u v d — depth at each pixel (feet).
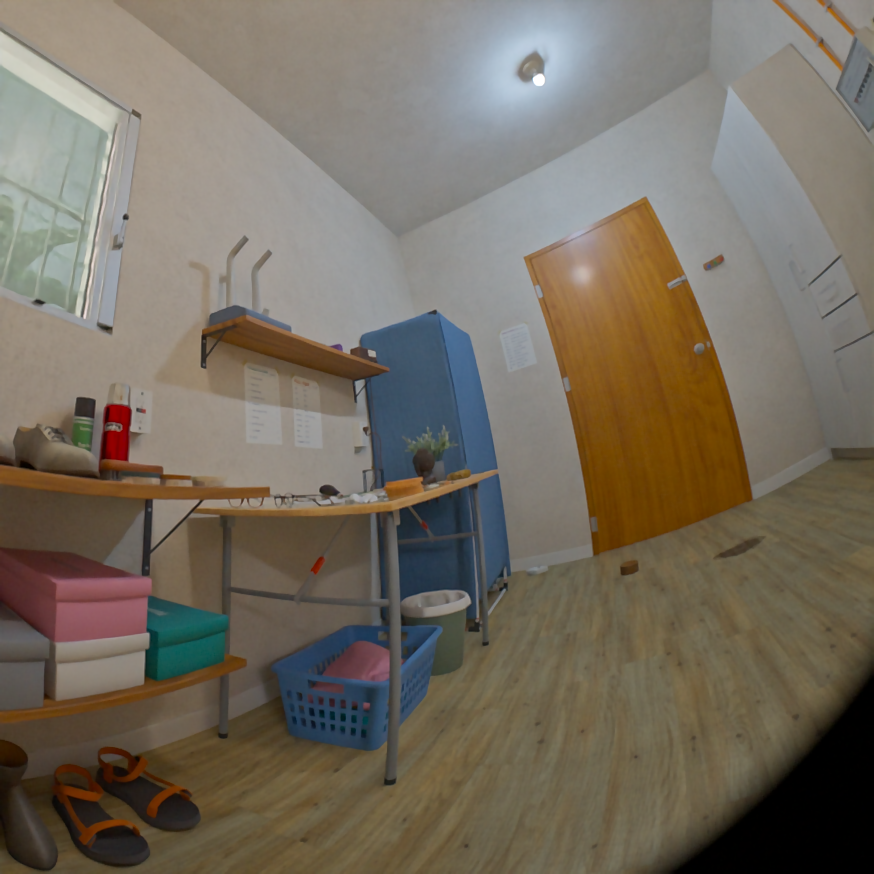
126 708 2.012
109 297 4.132
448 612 2.991
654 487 4.278
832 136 2.203
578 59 6.674
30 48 4.839
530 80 7.232
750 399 3.465
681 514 3.568
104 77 5.559
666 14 5.439
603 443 5.528
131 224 4.773
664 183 6.512
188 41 7.130
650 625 1.613
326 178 9.549
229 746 1.878
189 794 1.167
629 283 6.497
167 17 6.776
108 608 1.724
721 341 4.419
